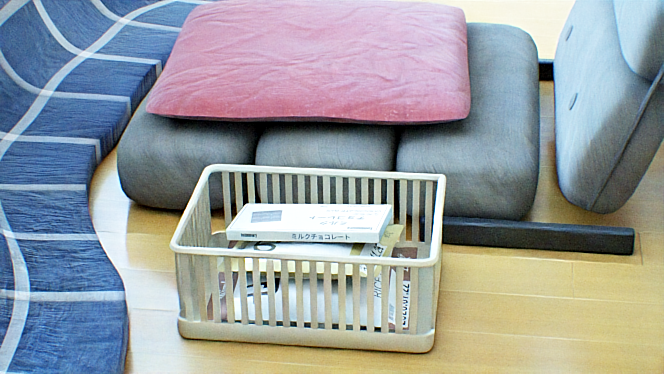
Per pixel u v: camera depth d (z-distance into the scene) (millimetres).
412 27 1624
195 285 1335
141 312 1316
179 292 1267
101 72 1797
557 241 1405
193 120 1495
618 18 1422
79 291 1293
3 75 1705
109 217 1494
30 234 1396
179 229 1249
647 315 1298
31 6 1810
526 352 1244
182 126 1482
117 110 1685
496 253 1410
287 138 1456
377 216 1282
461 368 1222
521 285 1352
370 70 1504
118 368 1187
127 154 1463
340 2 1718
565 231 1398
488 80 1586
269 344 1262
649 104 1346
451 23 1665
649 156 1366
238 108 1454
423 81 1483
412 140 1457
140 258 1411
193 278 1325
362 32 1606
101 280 1311
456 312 1308
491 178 1404
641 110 1337
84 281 1310
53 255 1357
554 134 1676
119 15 1976
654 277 1362
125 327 1255
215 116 1450
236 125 1494
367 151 1436
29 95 1714
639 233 1445
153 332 1283
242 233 1280
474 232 1415
